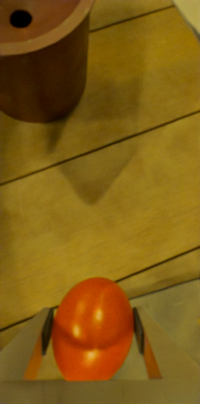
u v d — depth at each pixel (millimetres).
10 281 393
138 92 451
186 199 422
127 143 435
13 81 332
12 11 346
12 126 434
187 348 368
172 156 434
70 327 169
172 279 401
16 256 400
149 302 377
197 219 418
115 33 468
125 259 404
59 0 323
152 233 412
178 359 134
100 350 165
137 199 420
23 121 429
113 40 466
